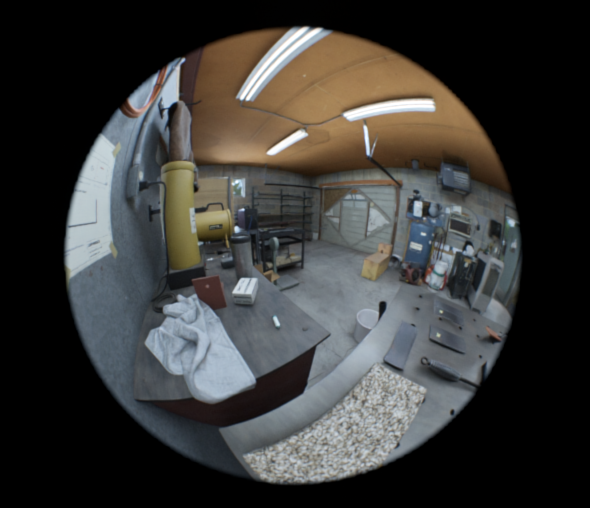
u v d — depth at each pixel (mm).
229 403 183
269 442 58
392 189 2808
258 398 244
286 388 315
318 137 1881
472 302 779
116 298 117
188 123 314
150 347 151
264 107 1024
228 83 459
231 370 180
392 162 2244
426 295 364
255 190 3884
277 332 287
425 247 1903
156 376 98
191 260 440
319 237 5375
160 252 517
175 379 118
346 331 1246
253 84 548
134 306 191
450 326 186
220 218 879
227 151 2253
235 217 3766
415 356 165
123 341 87
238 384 155
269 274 1680
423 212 2049
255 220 1846
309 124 1472
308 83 595
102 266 82
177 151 311
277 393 295
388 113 761
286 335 280
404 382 92
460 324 166
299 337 274
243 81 488
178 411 89
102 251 85
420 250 1985
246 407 231
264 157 2916
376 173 2994
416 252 2064
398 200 2702
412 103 354
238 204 3713
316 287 2111
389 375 114
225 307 356
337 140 1902
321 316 1493
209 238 886
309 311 1582
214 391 127
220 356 205
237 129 1476
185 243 408
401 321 280
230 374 171
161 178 291
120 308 123
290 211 4876
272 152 2499
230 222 914
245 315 335
